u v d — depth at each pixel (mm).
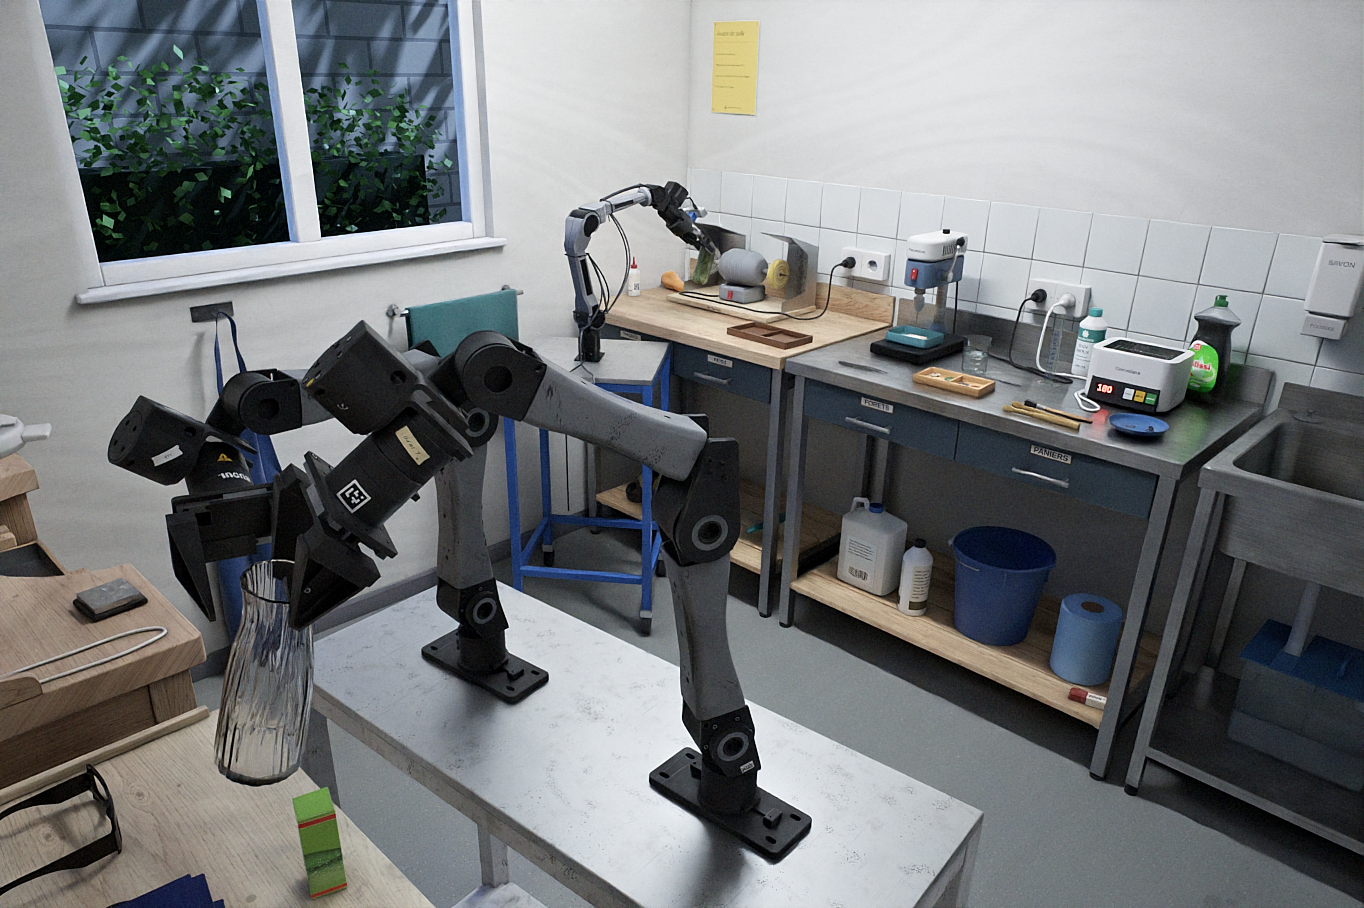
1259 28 2263
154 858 1065
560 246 3315
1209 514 2100
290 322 2711
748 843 1055
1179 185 2472
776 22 3184
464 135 2991
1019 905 2101
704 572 944
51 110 2208
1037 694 2533
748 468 3849
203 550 950
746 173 3447
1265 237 2367
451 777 1151
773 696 2793
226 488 954
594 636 1438
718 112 3453
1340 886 2165
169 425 946
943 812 1106
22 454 2331
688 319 3191
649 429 860
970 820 1094
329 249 2776
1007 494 3068
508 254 3172
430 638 1426
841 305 3293
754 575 3455
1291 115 2265
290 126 2597
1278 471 2382
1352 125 2191
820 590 3021
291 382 1013
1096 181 2613
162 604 1427
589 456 3620
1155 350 2462
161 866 1055
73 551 2478
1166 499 2154
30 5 2127
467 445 837
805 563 3272
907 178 3008
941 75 2837
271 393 1002
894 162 3024
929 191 2968
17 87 2117
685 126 3565
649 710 1275
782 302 3174
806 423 2865
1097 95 2551
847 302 3272
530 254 3235
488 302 3072
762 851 1043
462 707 1275
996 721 2697
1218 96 2358
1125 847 2263
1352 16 2140
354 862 1064
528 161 3120
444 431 805
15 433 1184
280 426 1020
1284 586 2561
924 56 2857
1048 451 2320
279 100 2559
